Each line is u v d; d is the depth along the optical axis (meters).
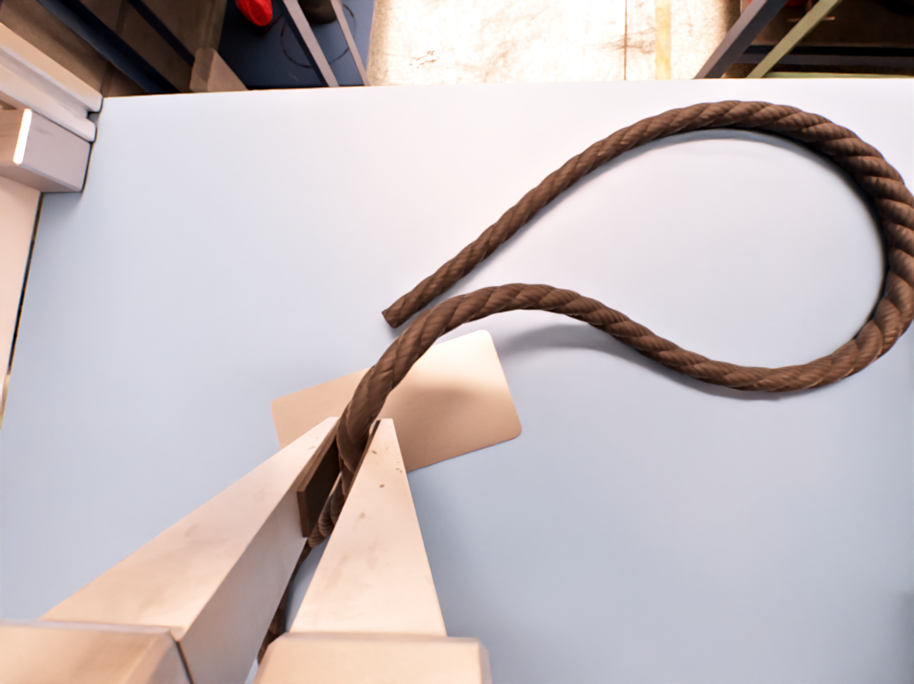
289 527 0.073
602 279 0.142
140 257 0.163
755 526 0.126
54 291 0.165
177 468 0.149
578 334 0.140
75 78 0.162
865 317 0.131
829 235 0.135
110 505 0.150
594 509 0.132
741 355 0.133
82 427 0.156
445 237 0.150
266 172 0.162
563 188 0.140
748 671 0.121
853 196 0.136
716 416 0.132
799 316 0.133
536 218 0.147
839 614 0.120
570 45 1.035
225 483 0.147
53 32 0.595
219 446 0.149
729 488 0.128
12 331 0.164
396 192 0.155
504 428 0.137
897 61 0.825
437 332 0.098
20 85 0.142
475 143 0.154
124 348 0.158
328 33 0.869
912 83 0.139
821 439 0.127
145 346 0.157
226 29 0.900
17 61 0.143
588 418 0.136
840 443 0.127
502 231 0.137
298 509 0.078
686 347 0.136
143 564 0.053
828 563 0.122
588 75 1.019
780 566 0.124
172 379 0.154
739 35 0.797
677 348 0.127
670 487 0.130
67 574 0.148
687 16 1.012
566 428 0.136
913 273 0.122
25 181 0.160
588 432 0.135
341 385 0.146
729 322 0.135
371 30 0.860
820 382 0.121
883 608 0.119
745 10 0.778
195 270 0.159
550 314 0.142
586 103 0.151
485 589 0.132
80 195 0.170
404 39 1.090
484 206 0.150
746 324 0.135
